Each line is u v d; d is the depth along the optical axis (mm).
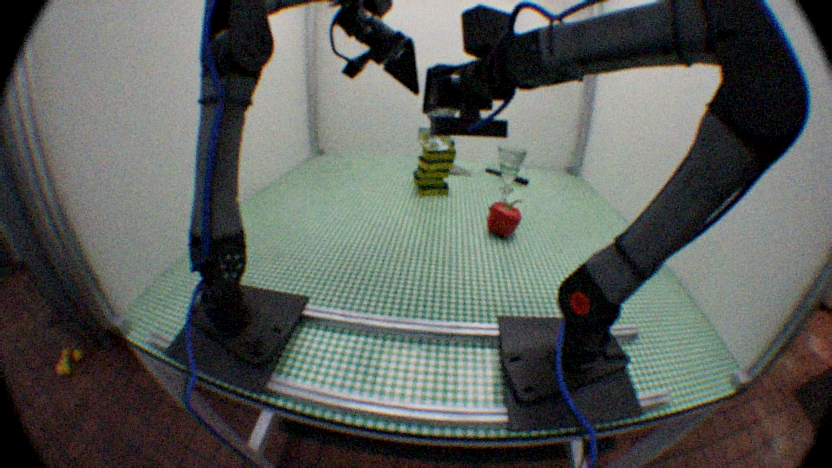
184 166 528
